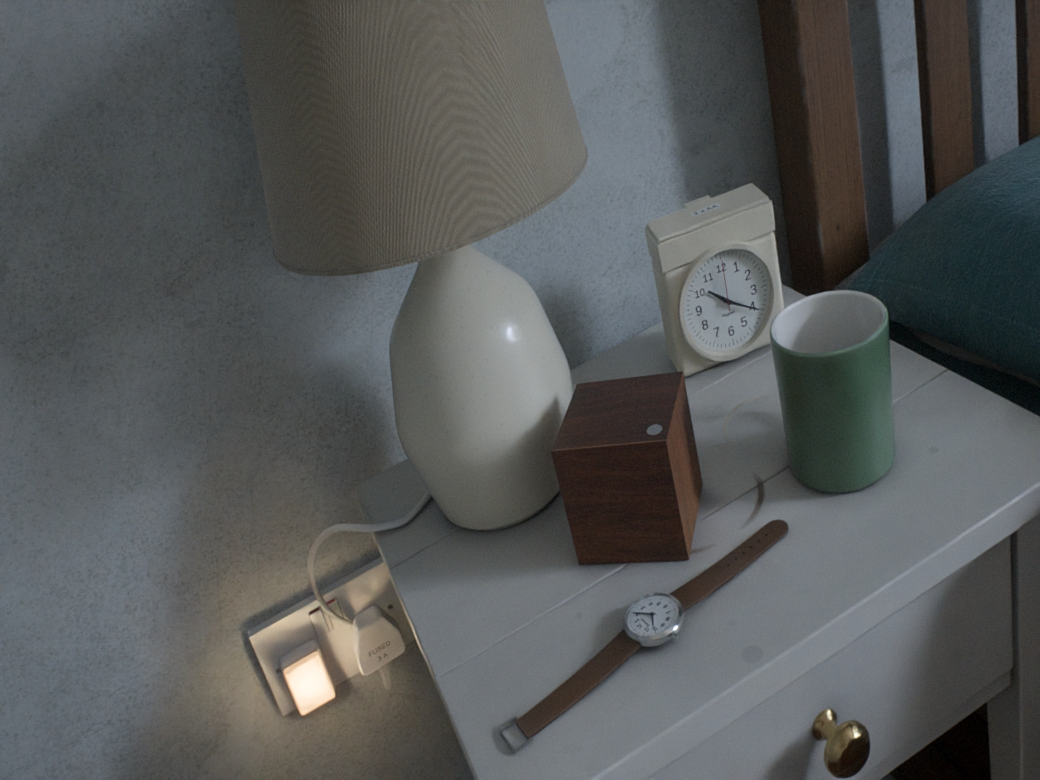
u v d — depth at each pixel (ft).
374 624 2.978
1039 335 2.326
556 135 2.027
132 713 2.880
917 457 2.170
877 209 3.406
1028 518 2.006
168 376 2.627
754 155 3.141
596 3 2.781
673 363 2.809
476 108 1.878
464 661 2.096
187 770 3.009
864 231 3.034
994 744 2.465
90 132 2.375
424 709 3.290
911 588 1.925
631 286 3.109
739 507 2.223
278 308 2.689
